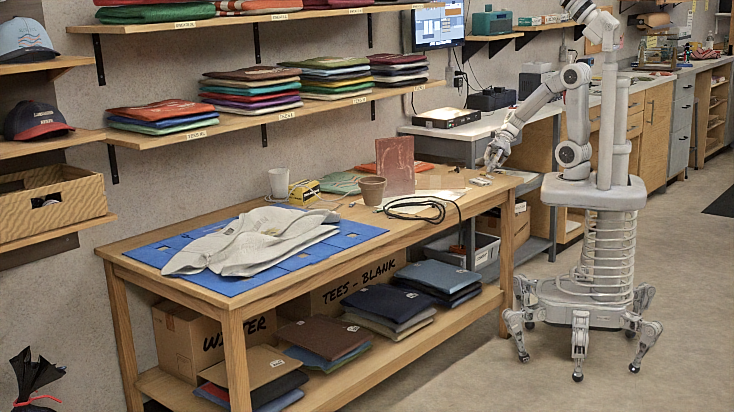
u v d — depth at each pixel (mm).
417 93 3672
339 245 2369
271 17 2421
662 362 3038
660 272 3962
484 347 3237
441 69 3792
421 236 2673
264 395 2304
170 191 2658
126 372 2566
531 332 3355
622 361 3063
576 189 2805
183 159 2678
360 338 2641
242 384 2102
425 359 3156
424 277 3157
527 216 4110
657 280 3860
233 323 2038
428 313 2907
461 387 2924
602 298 2988
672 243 4382
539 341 3268
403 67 3020
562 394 2841
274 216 2524
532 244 4101
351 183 3051
